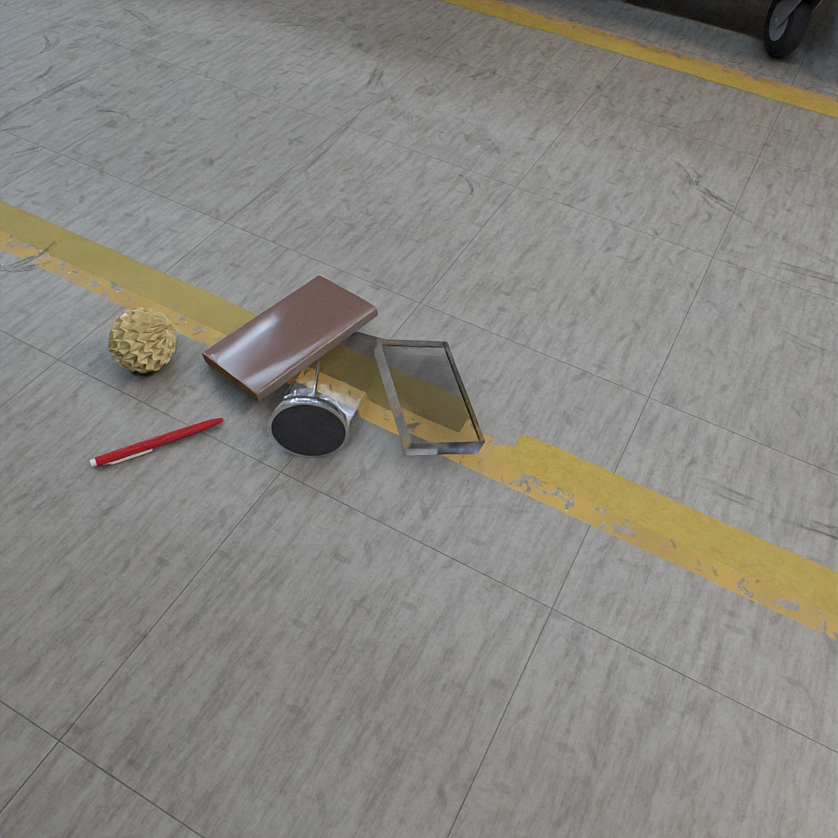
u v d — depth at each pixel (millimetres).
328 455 778
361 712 622
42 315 884
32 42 1295
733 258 1044
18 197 1022
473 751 608
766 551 747
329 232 1020
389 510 747
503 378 871
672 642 679
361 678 639
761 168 1197
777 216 1116
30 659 630
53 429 781
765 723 639
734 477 803
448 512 750
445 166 1140
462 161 1152
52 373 829
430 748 607
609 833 577
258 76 1274
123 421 794
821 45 1504
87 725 601
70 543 701
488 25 1459
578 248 1035
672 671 662
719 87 1362
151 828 558
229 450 780
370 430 809
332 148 1150
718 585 719
